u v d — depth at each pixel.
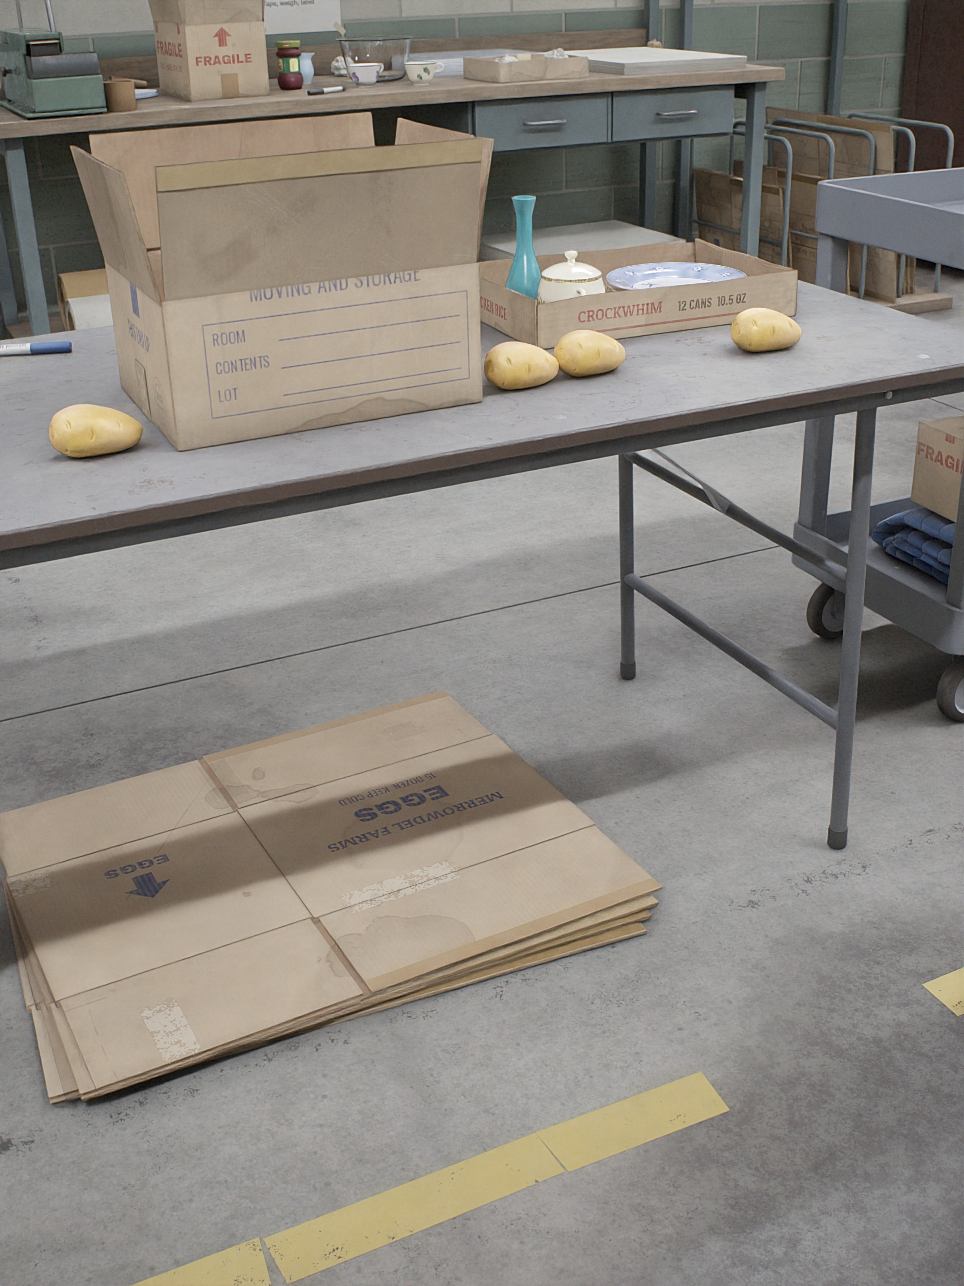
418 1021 1.777
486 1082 1.678
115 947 1.869
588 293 1.863
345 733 2.367
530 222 1.962
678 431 1.635
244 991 1.785
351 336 1.525
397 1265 1.443
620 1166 1.556
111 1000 1.774
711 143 5.283
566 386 1.679
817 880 2.022
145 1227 1.492
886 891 1.993
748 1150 1.571
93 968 1.831
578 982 1.837
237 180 1.388
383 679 2.608
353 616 2.855
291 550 3.175
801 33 5.265
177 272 1.414
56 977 1.816
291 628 2.812
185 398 1.473
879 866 2.048
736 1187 1.524
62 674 2.657
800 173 4.914
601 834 2.082
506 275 2.057
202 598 2.952
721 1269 1.428
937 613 2.298
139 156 1.637
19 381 1.764
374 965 1.826
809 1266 1.427
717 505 2.131
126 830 2.119
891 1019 1.756
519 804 2.160
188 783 2.236
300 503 1.464
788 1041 1.727
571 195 5.119
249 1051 1.734
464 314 1.574
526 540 3.194
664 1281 1.417
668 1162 1.559
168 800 2.192
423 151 1.456
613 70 4.265
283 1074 1.697
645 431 1.568
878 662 2.621
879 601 2.428
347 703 2.529
